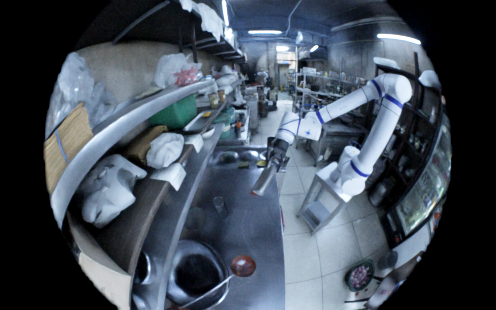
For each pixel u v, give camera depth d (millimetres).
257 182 610
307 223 1208
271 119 3994
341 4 691
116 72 258
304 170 2056
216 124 762
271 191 796
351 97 489
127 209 193
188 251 439
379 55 963
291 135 635
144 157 339
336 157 2037
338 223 1187
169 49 574
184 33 475
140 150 323
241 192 807
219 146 1397
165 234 232
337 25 1698
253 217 655
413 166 703
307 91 1873
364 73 1636
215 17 510
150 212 200
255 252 488
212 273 371
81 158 55
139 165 332
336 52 2375
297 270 845
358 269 520
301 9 1506
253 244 524
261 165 1072
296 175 1983
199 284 316
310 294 560
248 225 616
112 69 229
